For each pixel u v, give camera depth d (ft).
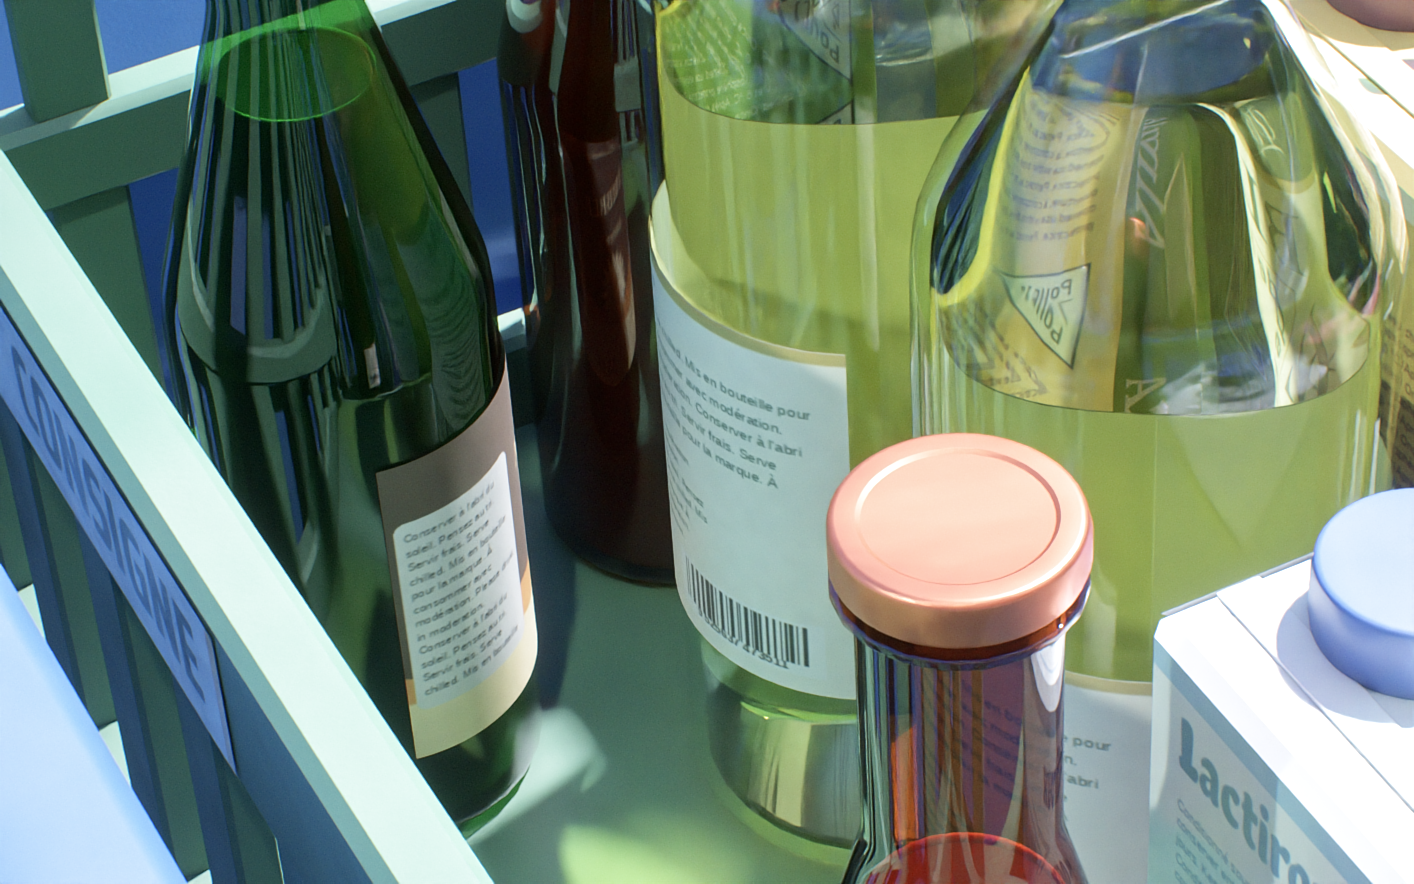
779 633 2.265
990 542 1.494
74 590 1.933
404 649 2.311
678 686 2.524
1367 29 2.097
